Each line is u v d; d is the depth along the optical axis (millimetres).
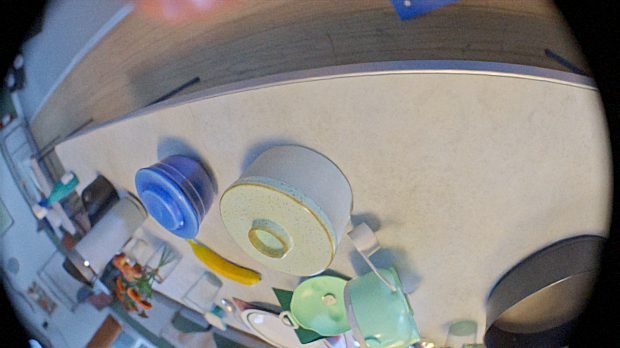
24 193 3533
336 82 255
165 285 963
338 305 459
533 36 568
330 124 286
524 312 313
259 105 306
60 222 1657
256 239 311
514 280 268
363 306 300
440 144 247
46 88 2174
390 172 289
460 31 704
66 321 4150
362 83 245
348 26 862
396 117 251
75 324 4075
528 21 548
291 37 968
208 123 354
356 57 923
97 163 606
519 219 246
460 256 313
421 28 761
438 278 352
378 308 291
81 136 572
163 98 1081
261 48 1042
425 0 683
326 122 286
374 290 308
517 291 250
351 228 362
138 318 4030
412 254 345
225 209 311
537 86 166
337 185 299
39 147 3733
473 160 239
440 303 383
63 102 2098
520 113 189
